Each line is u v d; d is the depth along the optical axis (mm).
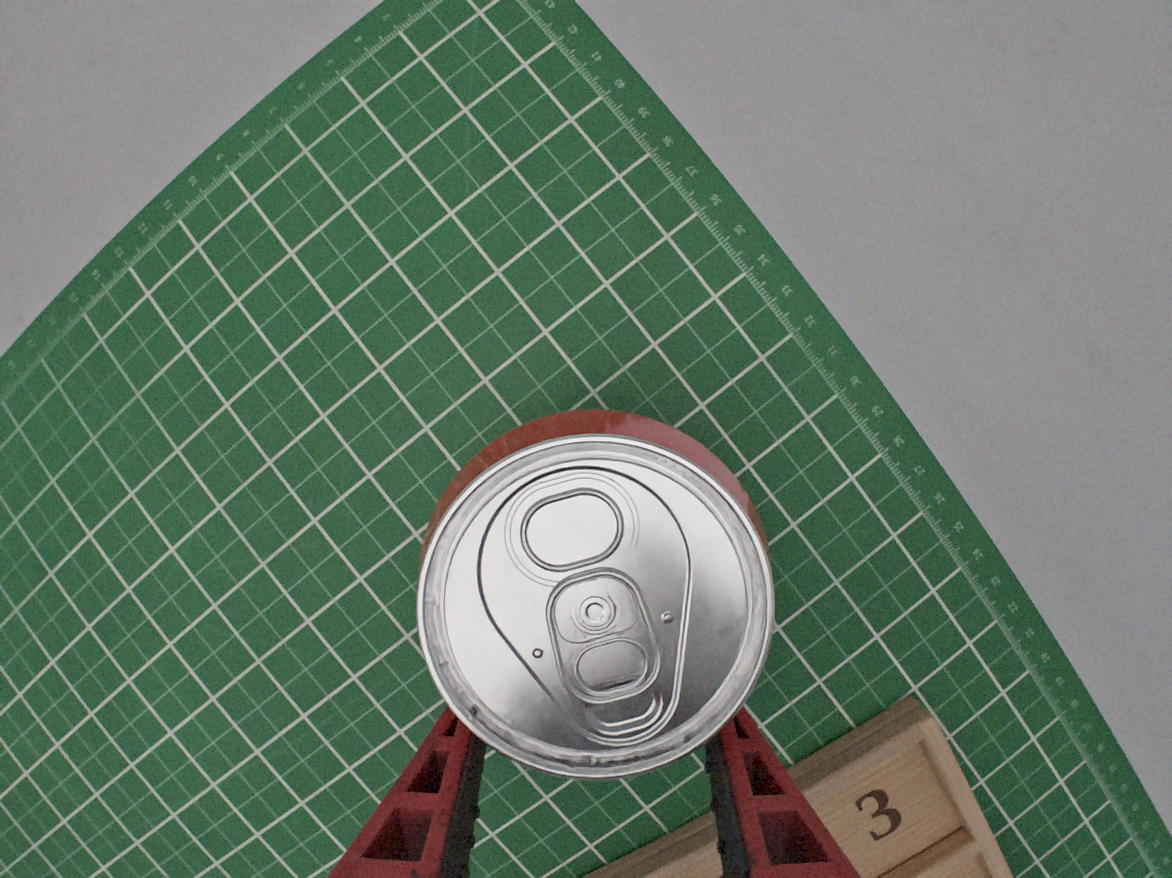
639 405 220
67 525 224
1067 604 225
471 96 215
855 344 220
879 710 225
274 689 227
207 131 218
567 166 216
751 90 216
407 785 113
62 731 229
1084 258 218
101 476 223
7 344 223
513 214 217
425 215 217
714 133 217
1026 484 222
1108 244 217
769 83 216
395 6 213
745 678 113
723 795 117
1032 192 216
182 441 222
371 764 228
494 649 115
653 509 113
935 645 224
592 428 119
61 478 223
